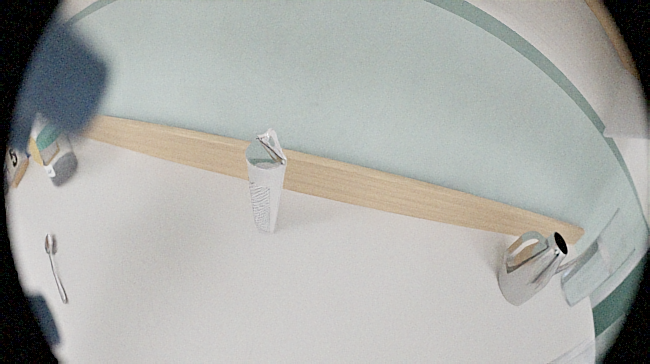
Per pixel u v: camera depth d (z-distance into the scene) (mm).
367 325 227
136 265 204
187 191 305
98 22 182
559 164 293
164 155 329
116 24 199
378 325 229
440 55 234
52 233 156
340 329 220
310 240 296
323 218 326
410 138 316
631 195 267
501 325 233
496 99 254
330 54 253
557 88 211
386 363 195
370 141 327
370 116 302
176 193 297
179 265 226
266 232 282
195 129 339
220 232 274
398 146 327
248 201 319
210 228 274
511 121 269
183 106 312
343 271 273
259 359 178
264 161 210
